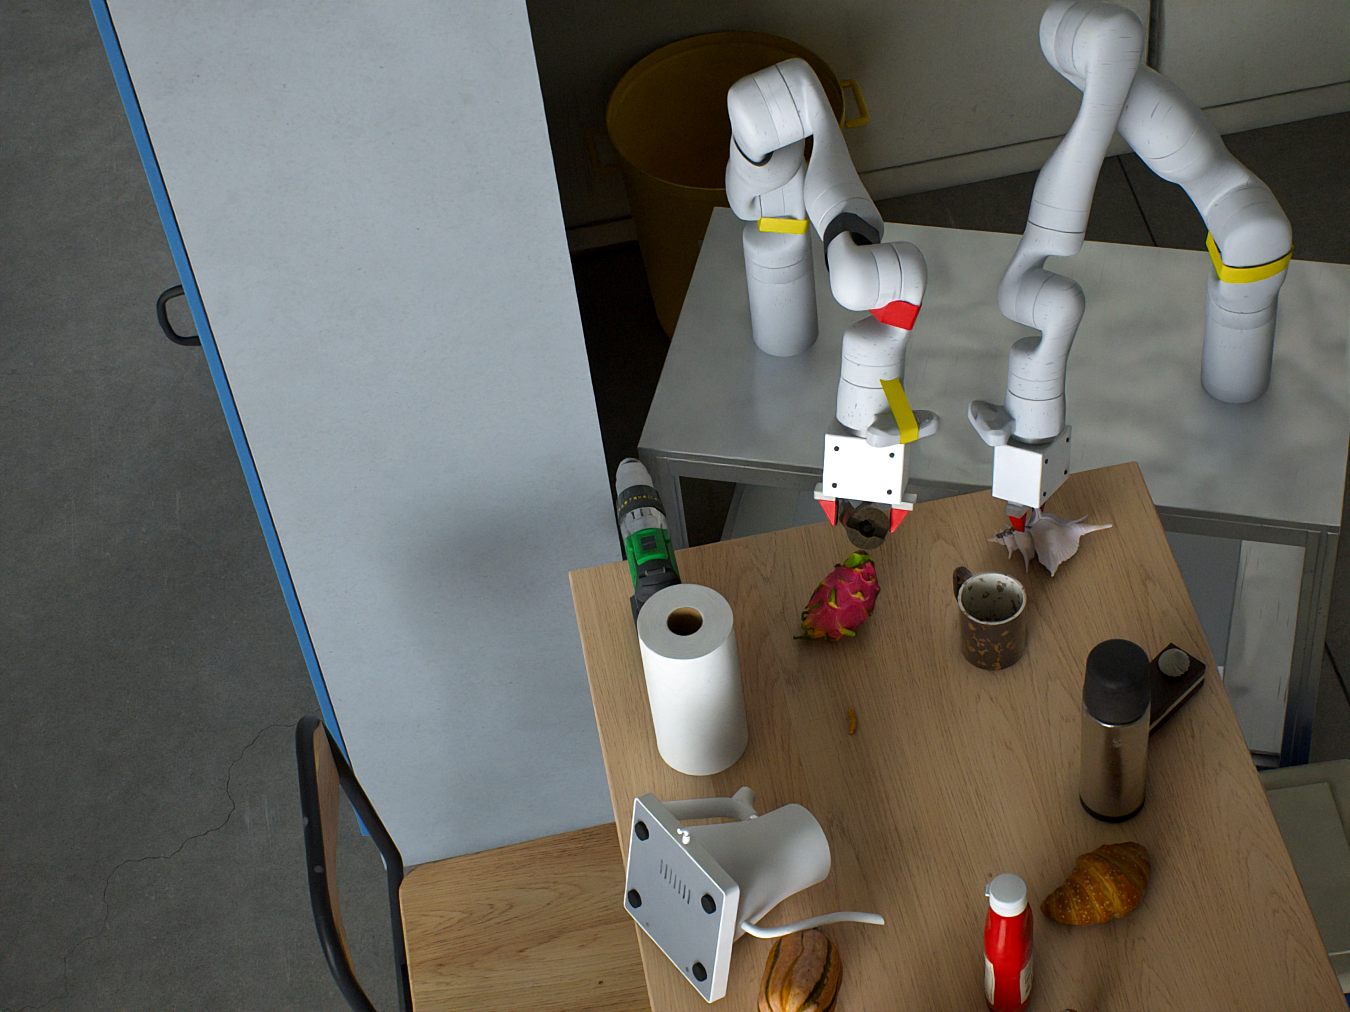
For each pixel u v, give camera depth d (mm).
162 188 3050
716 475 3695
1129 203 4895
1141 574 3398
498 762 3947
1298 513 3504
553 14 4526
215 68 2936
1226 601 3973
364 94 2998
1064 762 3224
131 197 5152
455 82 3008
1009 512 3359
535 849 3553
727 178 3543
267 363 3275
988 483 3585
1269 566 4136
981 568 3428
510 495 3526
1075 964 3044
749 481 3688
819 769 3249
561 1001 3401
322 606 3623
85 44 5468
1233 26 4808
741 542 3492
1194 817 3157
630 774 3270
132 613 4476
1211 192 3432
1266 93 4941
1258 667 4014
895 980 3052
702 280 3883
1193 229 4837
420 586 3628
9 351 4908
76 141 5274
